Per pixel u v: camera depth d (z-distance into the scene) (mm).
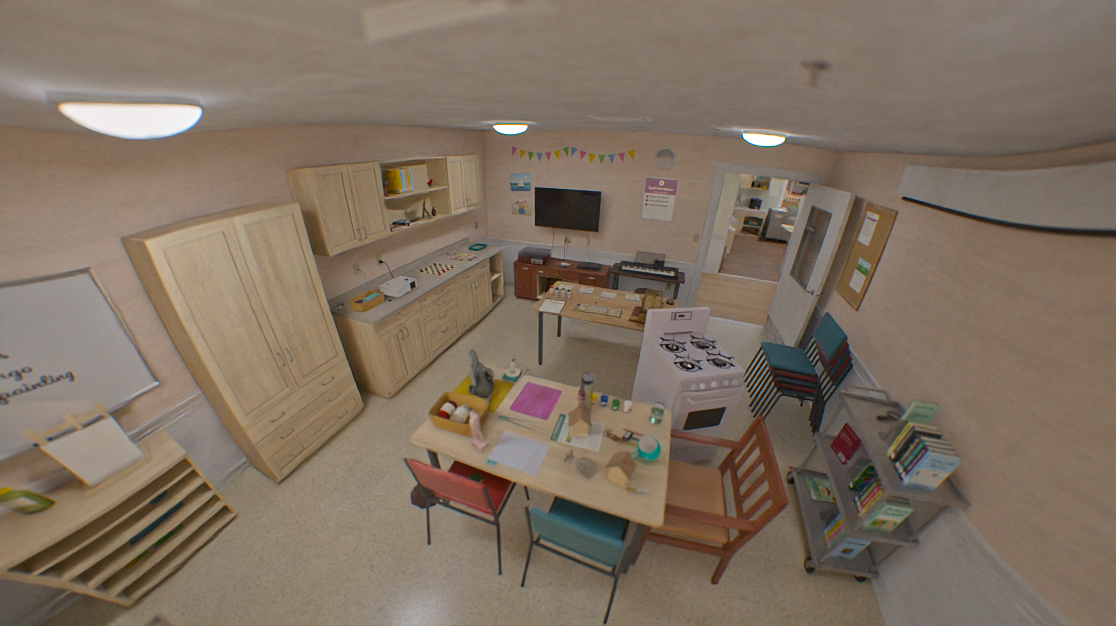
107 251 1342
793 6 374
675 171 3952
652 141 3884
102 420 1309
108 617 1323
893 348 1991
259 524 1906
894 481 1275
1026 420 1024
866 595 1516
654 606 1627
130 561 1394
